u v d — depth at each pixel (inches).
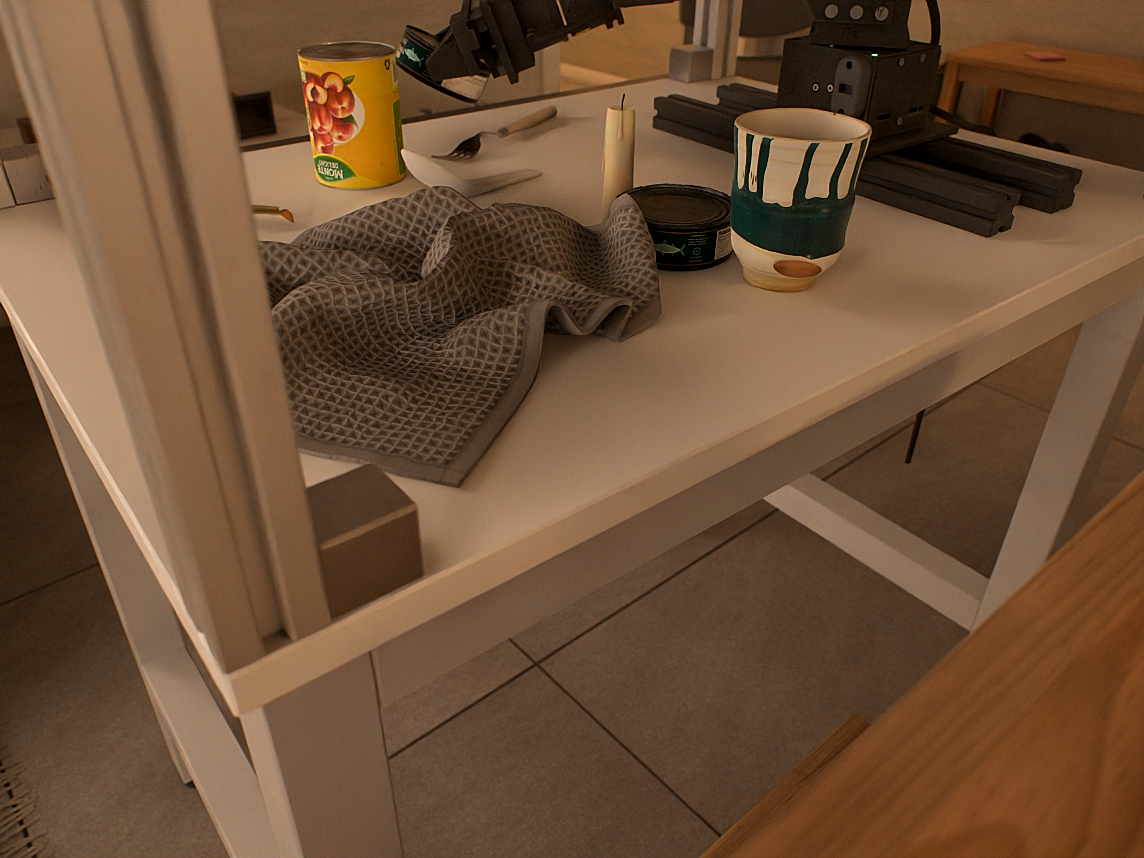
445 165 31.01
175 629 36.77
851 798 8.39
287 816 14.53
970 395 72.08
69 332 20.21
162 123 8.71
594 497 15.19
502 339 18.76
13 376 73.66
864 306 21.63
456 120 36.14
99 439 16.58
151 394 9.47
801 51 29.20
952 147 29.06
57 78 7.71
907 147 30.31
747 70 87.13
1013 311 22.44
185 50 8.23
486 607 15.20
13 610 51.16
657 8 148.56
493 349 18.77
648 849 39.19
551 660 48.27
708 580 53.64
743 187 21.08
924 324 20.83
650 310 20.65
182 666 36.42
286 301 17.56
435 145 33.09
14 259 23.74
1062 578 10.95
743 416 17.40
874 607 51.81
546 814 40.57
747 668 47.89
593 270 23.03
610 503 15.43
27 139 66.79
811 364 19.17
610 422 17.18
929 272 23.41
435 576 13.54
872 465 63.78
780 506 48.10
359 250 23.00
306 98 27.79
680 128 34.00
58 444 30.84
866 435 21.27
